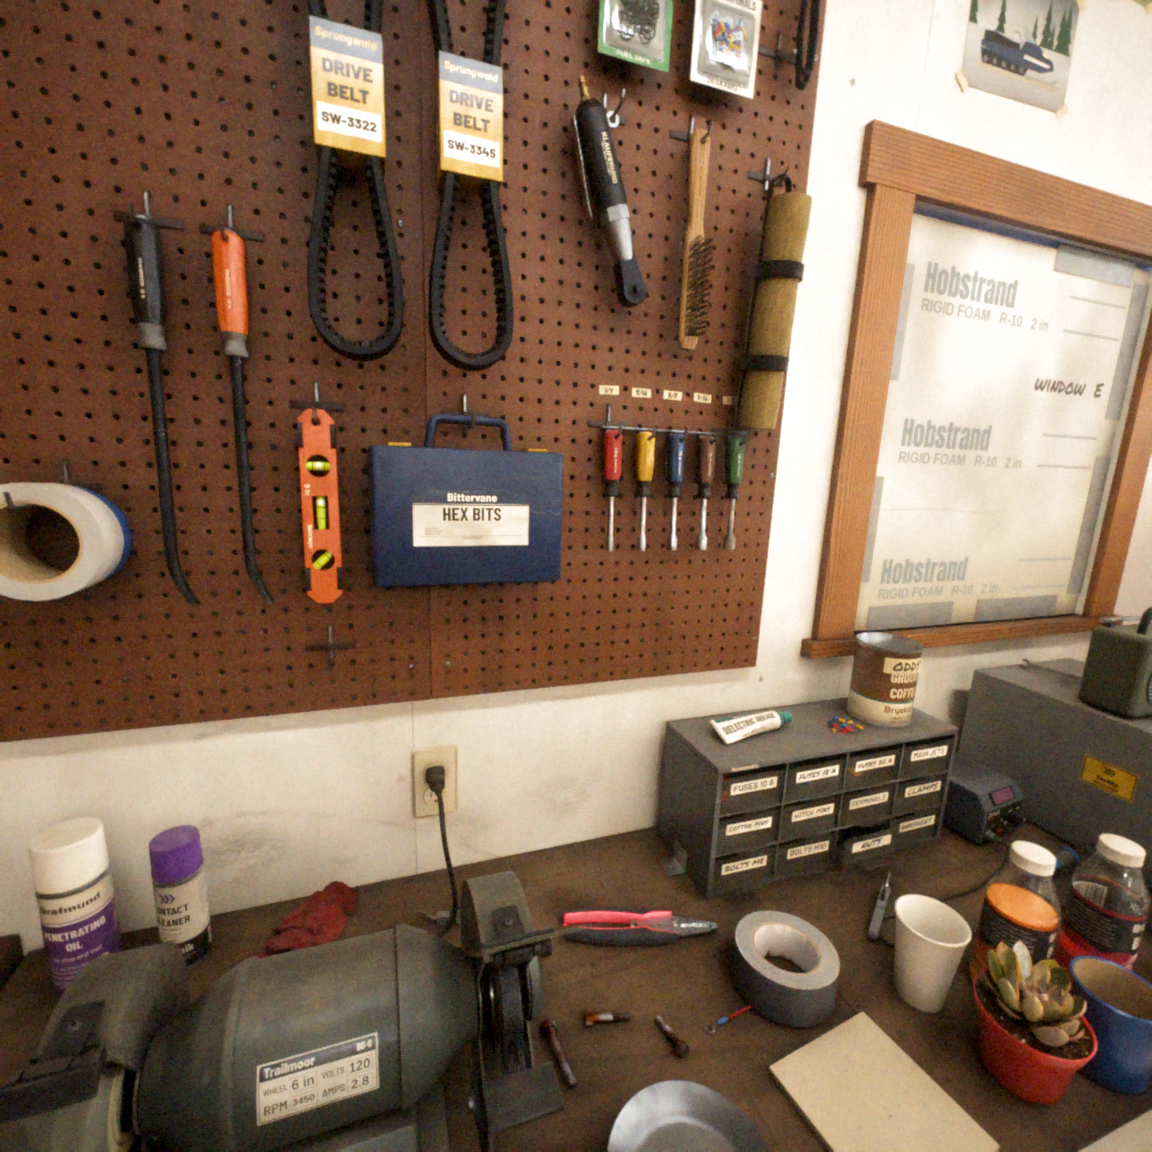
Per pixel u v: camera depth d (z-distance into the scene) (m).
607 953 0.747
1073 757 0.995
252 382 0.657
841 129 0.866
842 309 0.932
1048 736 1.031
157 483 0.646
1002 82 0.944
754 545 0.939
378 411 0.708
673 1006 0.677
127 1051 0.411
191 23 0.576
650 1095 0.551
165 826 0.747
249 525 0.647
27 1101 0.344
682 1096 0.556
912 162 0.899
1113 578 1.300
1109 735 0.944
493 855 0.923
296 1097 0.428
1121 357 1.198
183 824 0.754
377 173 0.600
